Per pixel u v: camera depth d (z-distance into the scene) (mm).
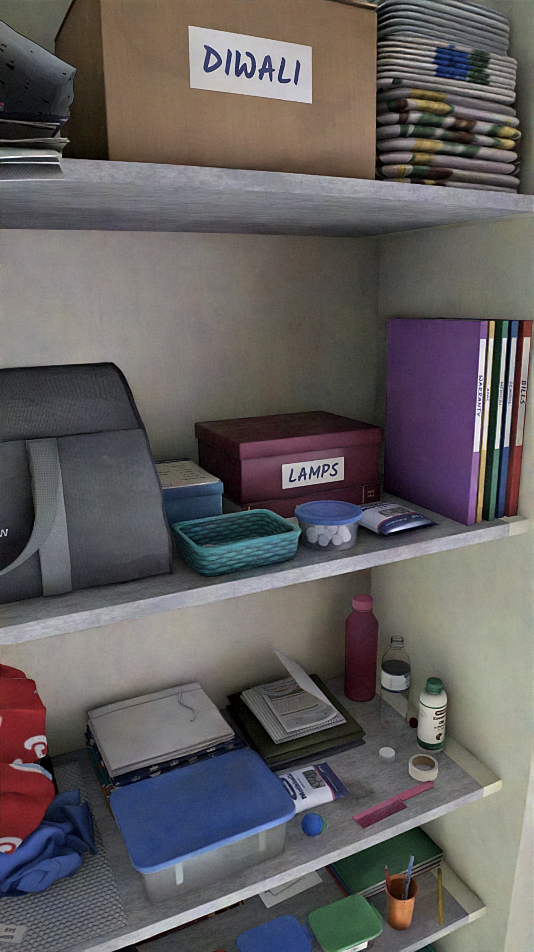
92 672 1413
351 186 873
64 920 1021
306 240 1400
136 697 1427
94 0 729
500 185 1037
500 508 1177
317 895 1457
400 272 1421
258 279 1373
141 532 893
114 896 1067
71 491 845
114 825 1221
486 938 1427
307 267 1415
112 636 1414
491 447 1136
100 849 1165
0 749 1166
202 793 1162
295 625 1622
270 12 797
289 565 987
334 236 1414
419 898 1441
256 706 1486
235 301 1362
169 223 1134
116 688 1447
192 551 948
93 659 1407
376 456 1268
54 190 774
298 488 1207
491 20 984
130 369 1299
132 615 877
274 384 1445
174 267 1290
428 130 940
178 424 1370
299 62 828
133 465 870
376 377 1558
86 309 1236
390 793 1296
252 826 1084
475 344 1070
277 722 1428
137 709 1389
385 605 1644
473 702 1380
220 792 1164
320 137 865
